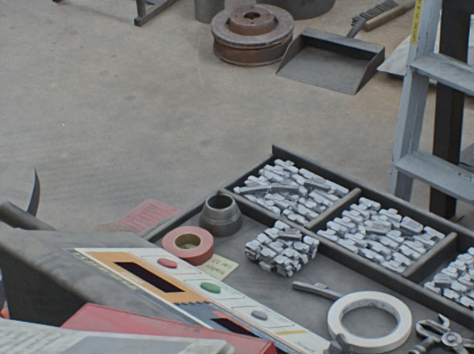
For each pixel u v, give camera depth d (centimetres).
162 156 342.1
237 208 180.9
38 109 364.6
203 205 185.6
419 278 171.1
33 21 409.4
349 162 336.2
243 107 361.1
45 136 352.7
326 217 180.1
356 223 180.3
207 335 95.4
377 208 182.5
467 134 344.9
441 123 296.4
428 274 172.8
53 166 340.3
